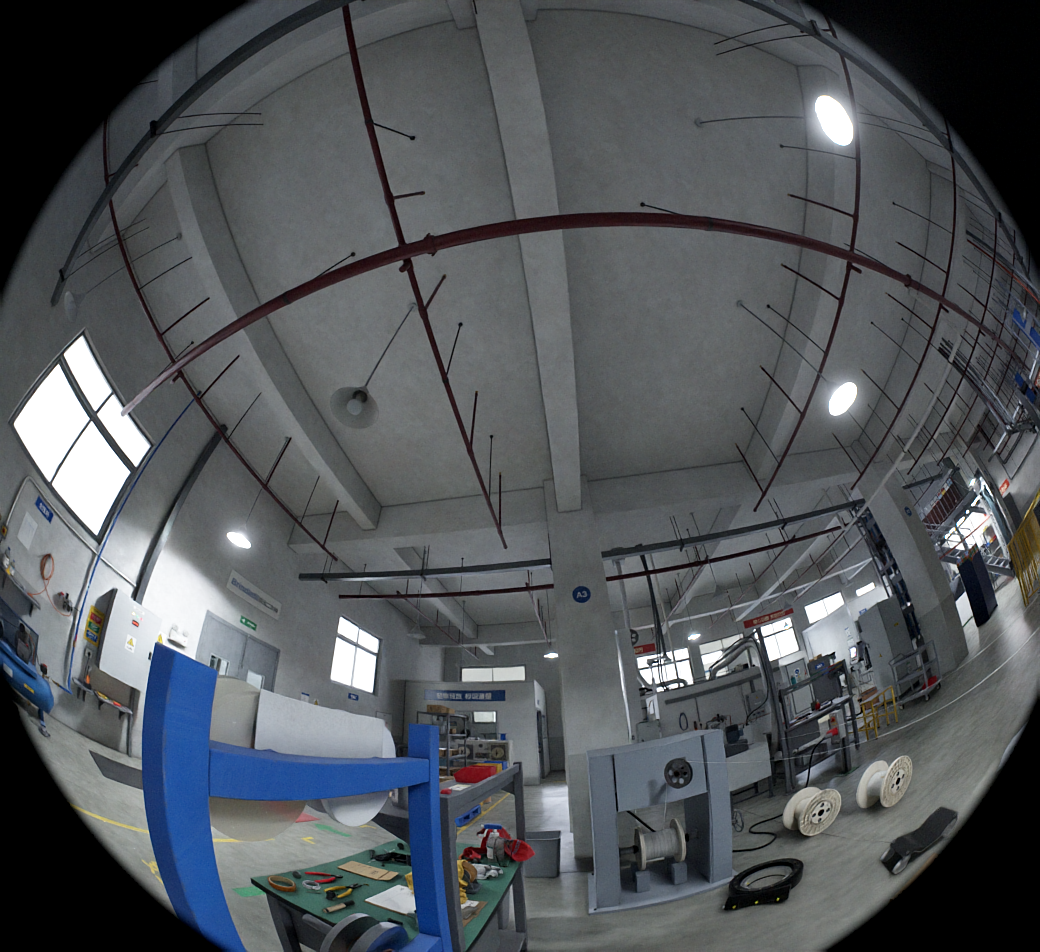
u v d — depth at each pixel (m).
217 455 3.570
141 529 2.139
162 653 0.138
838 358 3.186
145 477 2.269
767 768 2.184
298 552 5.144
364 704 5.978
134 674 1.403
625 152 1.821
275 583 4.473
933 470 6.104
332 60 0.791
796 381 3.090
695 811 1.431
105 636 1.190
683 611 8.971
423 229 2.334
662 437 4.331
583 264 2.669
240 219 1.785
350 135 1.509
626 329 3.180
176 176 0.873
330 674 5.236
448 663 11.135
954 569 4.729
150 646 1.781
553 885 1.290
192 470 3.058
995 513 1.993
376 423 3.947
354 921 0.156
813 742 3.122
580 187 2.108
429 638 9.581
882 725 1.884
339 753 0.341
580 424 4.133
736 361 3.409
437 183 2.023
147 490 2.291
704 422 4.138
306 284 1.573
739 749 2.472
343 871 0.506
